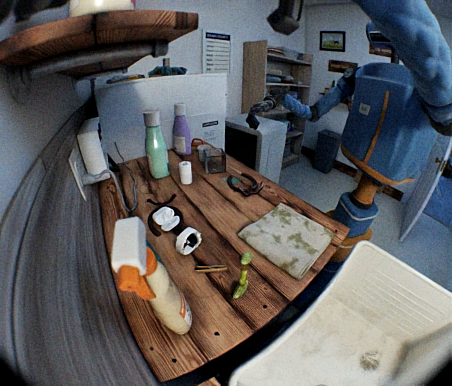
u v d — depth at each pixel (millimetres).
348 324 394
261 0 1632
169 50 1378
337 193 2029
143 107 810
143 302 272
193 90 934
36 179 139
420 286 231
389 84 424
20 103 118
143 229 171
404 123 398
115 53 181
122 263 109
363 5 88
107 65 405
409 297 254
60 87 312
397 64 391
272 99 749
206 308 278
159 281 168
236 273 355
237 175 726
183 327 206
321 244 403
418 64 93
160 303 166
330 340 358
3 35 53
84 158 451
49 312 63
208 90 987
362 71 598
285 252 377
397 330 250
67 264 145
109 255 362
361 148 586
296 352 348
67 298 104
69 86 412
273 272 353
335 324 412
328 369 253
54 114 263
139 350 176
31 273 70
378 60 1570
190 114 982
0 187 72
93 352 76
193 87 927
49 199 164
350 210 702
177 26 157
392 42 102
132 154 864
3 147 85
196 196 603
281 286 319
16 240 69
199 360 179
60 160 247
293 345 375
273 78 1844
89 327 105
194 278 340
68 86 399
